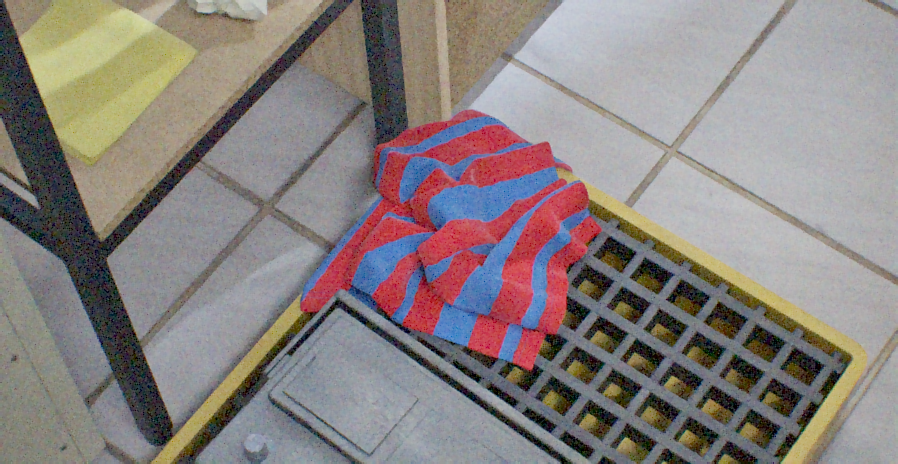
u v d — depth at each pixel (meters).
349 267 1.597
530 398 1.542
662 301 1.587
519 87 1.877
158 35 1.447
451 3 1.662
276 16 1.467
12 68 1.150
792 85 1.865
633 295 1.596
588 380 1.680
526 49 1.903
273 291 1.759
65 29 1.461
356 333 1.363
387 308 1.574
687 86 1.869
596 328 1.596
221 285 1.765
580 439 1.520
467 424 1.319
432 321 1.583
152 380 1.579
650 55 1.893
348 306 1.397
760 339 1.587
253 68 1.440
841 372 1.543
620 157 1.825
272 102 1.880
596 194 1.644
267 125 1.864
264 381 1.561
